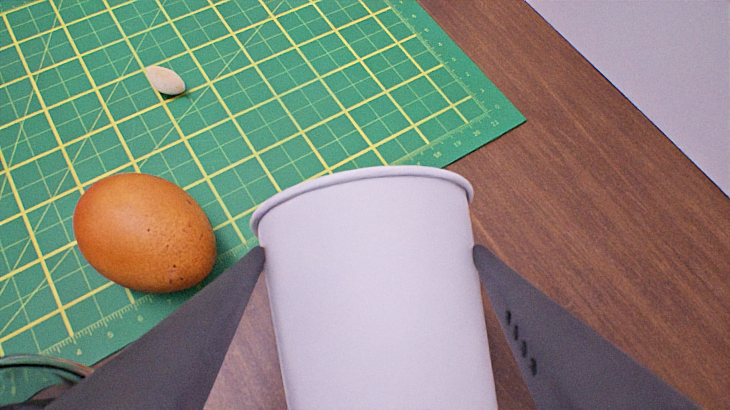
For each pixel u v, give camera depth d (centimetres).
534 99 27.0
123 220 17.2
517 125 25.9
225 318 11.8
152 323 19.9
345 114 25.3
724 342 21.6
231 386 19.3
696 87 23.8
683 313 22.1
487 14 29.8
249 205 22.6
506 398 19.9
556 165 25.2
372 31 28.1
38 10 26.9
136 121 24.1
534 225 23.5
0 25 26.2
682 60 23.8
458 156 24.7
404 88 26.4
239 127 24.4
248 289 14.0
